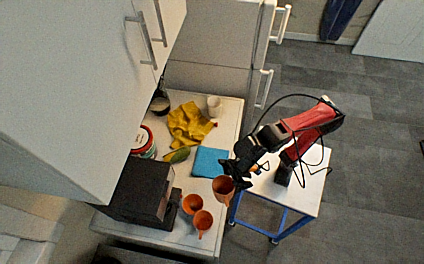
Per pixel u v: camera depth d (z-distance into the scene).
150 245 1.192
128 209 0.796
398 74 2.698
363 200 2.007
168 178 0.877
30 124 0.344
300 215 1.959
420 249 1.820
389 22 2.472
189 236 1.055
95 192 0.539
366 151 2.230
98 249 1.183
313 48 2.940
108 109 0.538
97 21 0.451
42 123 0.364
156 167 0.869
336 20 2.642
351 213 1.957
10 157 0.391
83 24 0.416
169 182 0.901
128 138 0.659
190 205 1.110
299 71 2.753
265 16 1.030
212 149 1.256
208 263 1.551
